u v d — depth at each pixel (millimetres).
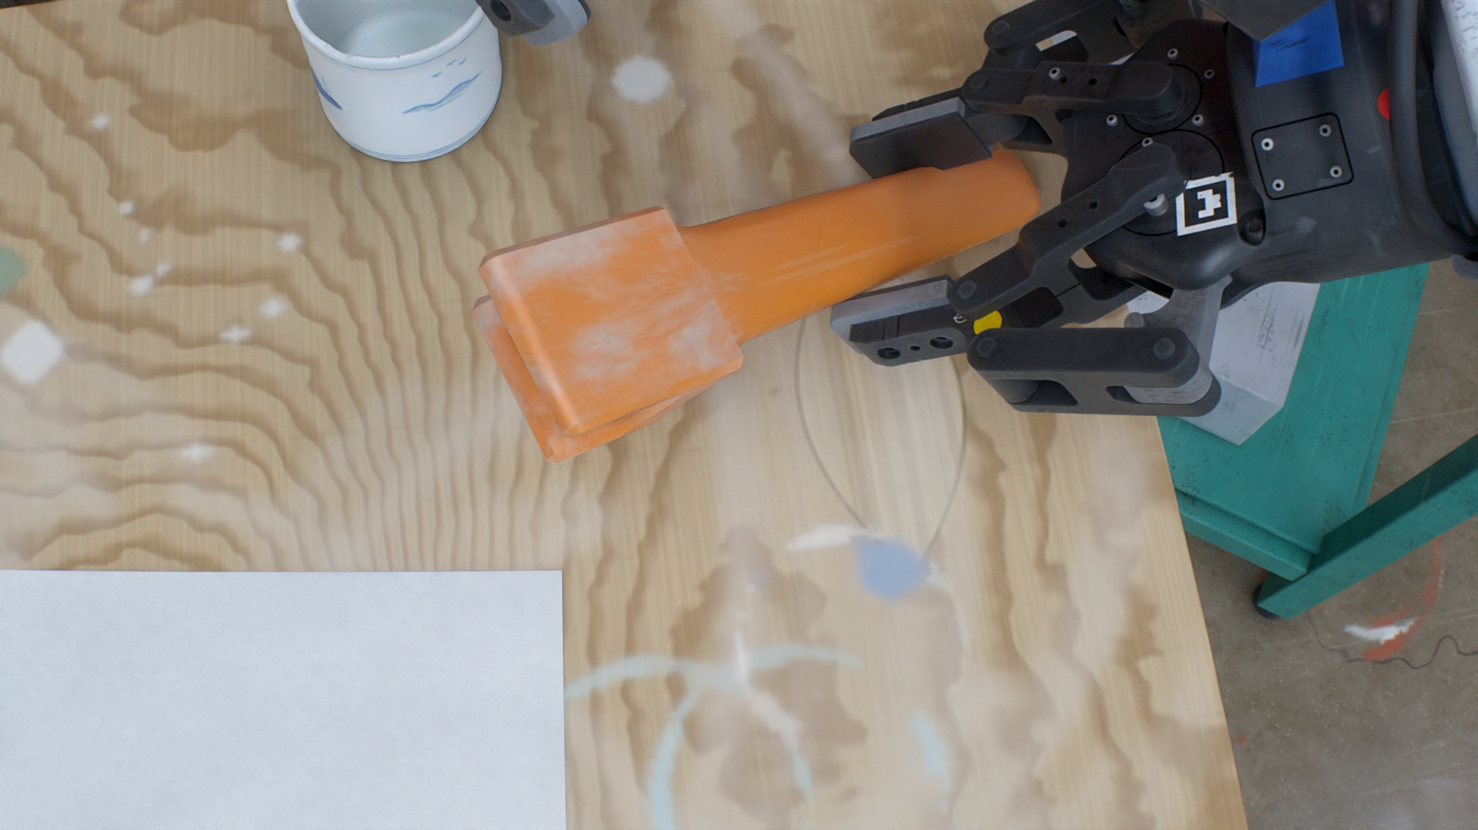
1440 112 308
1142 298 1232
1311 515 1277
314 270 473
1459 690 1377
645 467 456
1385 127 310
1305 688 1370
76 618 425
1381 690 1373
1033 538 455
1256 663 1377
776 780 423
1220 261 344
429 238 480
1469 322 1533
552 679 429
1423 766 1346
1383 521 1138
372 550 440
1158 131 369
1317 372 1330
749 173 496
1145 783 428
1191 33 376
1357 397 1323
